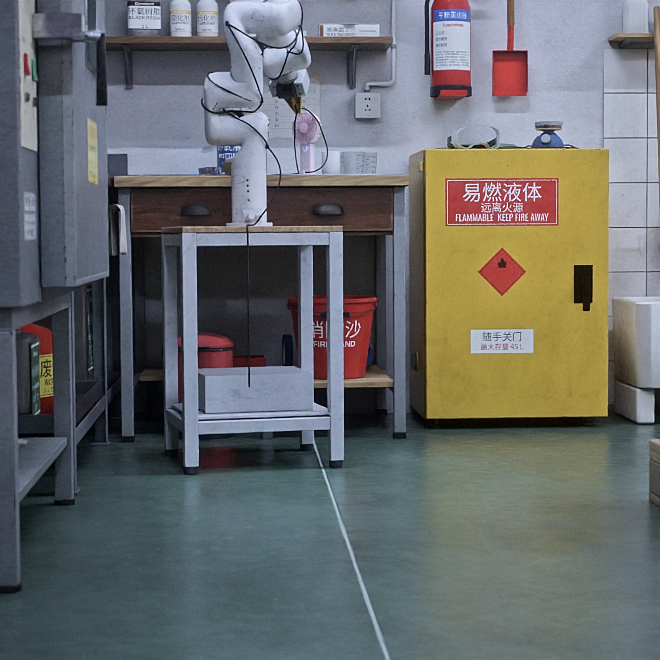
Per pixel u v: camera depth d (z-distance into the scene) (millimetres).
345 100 5327
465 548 3082
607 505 3552
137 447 4568
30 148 2782
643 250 5412
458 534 3225
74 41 2928
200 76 5294
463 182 4885
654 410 5026
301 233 4080
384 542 3147
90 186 3212
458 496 3688
